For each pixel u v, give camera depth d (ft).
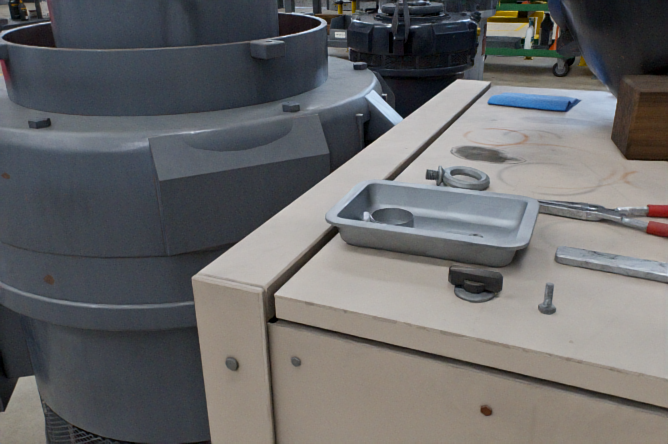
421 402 1.614
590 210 2.069
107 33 3.095
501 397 1.510
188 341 3.225
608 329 1.505
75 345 3.328
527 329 1.511
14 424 5.079
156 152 2.676
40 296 3.055
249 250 1.887
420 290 1.690
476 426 1.571
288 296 1.677
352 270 1.802
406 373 1.599
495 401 1.522
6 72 3.217
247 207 2.864
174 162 2.690
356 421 1.728
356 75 3.747
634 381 1.367
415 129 3.061
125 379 3.319
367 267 1.817
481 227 2.019
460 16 9.196
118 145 2.699
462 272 1.651
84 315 2.994
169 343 3.218
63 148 2.720
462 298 1.639
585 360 1.397
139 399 3.361
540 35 17.978
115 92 2.913
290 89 3.245
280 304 1.693
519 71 18.011
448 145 2.880
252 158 2.813
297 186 2.937
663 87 2.507
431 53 8.620
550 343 1.458
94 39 3.131
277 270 1.767
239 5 3.218
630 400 1.413
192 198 2.736
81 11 3.100
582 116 3.284
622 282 1.707
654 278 1.701
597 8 2.820
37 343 3.553
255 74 3.065
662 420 1.367
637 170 2.513
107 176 2.725
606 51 2.873
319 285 1.727
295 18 4.121
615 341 1.460
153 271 2.898
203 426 3.443
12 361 3.950
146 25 3.061
